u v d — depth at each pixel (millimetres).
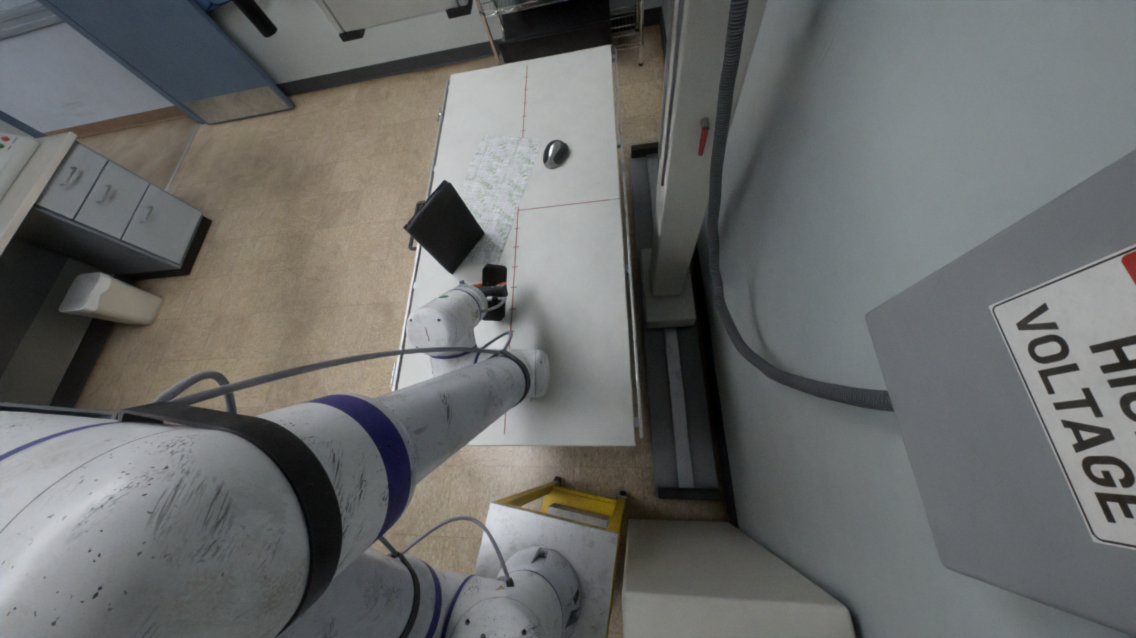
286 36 2689
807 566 817
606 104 1307
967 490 302
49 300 2251
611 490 1580
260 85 2833
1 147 1886
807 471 791
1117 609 210
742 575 782
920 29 436
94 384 2352
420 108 2741
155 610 144
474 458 1737
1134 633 204
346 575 408
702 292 1737
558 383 975
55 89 3082
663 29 2467
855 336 597
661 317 1651
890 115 492
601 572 795
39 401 2189
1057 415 235
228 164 2934
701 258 1728
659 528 1277
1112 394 207
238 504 174
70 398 2310
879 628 578
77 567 139
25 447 185
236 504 173
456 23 2605
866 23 527
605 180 1187
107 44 2547
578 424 927
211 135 3129
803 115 719
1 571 137
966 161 389
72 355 2332
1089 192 212
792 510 879
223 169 2923
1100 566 217
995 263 269
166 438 190
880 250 527
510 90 1428
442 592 601
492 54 2801
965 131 388
